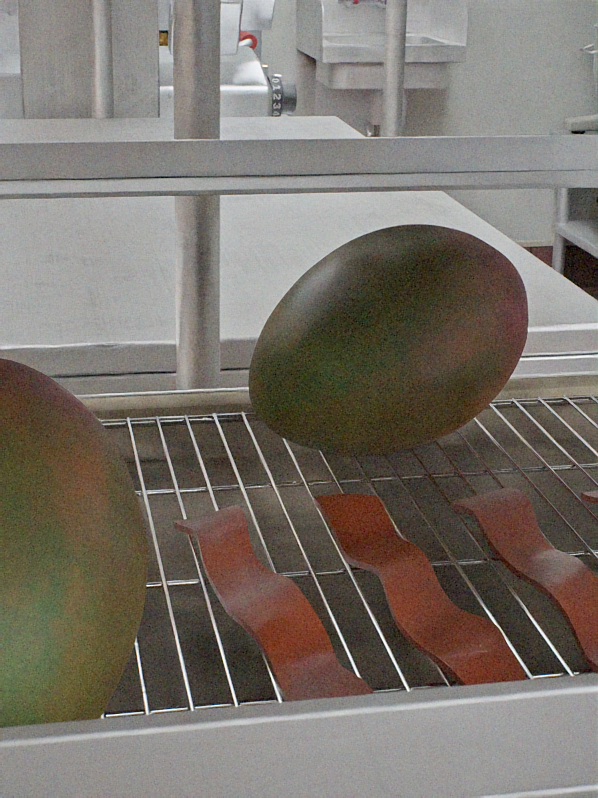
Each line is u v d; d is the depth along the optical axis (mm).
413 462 675
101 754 196
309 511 619
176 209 746
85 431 387
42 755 195
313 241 1022
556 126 4569
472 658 444
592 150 702
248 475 656
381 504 563
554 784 214
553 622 529
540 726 210
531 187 672
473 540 549
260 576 507
